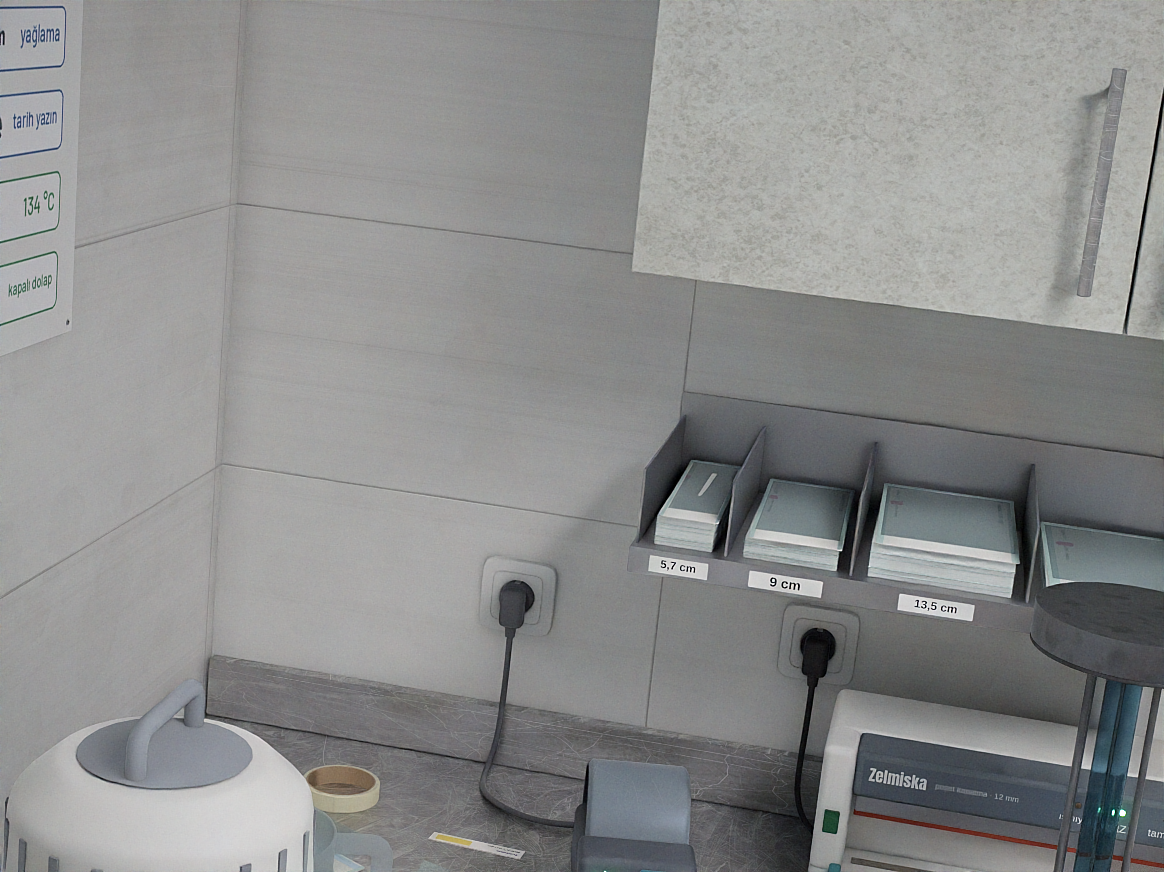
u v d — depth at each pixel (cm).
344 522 224.5
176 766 134.0
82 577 192.3
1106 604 159.2
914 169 171.8
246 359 222.6
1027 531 197.5
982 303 173.2
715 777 220.3
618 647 221.3
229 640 230.7
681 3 172.6
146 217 195.1
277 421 223.5
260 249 219.4
